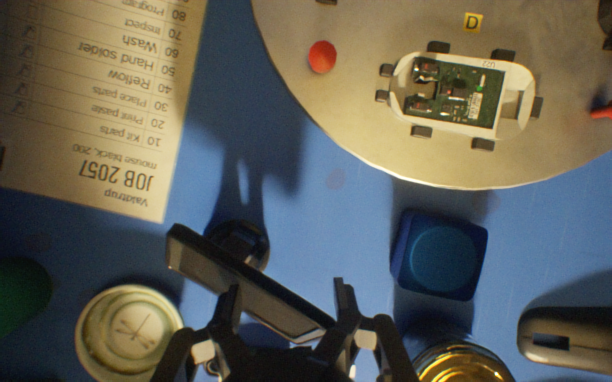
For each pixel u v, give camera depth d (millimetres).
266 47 331
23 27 355
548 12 333
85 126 363
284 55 331
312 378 192
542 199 379
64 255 375
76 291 378
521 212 380
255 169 371
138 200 370
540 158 343
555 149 343
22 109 361
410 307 386
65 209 371
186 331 233
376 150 340
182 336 231
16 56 357
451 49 334
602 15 328
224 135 368
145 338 374
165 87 362
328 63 297
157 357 374
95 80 360
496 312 388
